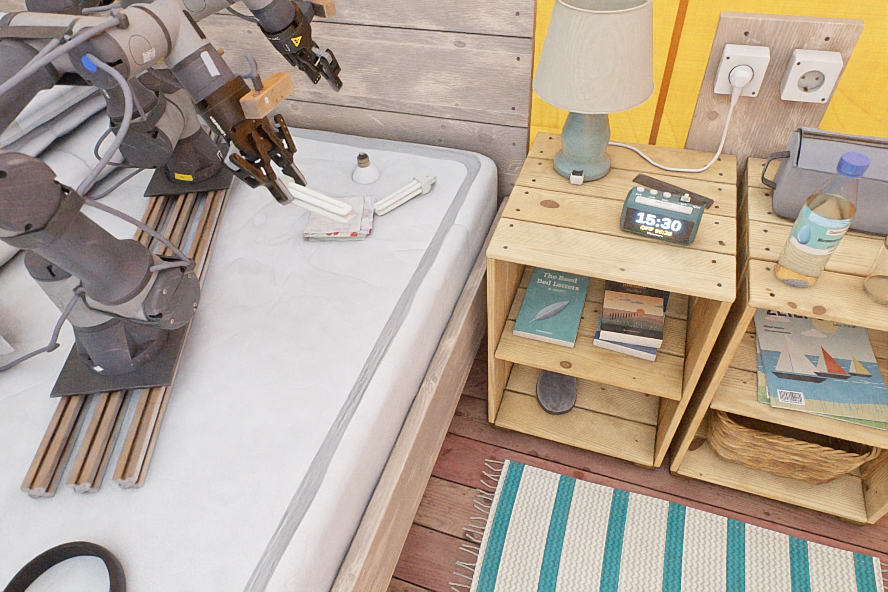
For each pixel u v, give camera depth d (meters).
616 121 1.288
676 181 1.106
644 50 0.926
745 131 1.118
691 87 1.181
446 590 1.187
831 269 0.924
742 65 0.996
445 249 1.096
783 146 1.115
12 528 0.765
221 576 0.702
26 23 0.657
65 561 0.728
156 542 0.736
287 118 1.463
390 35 1.210
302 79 1.364
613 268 0.955
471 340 1.234
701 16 1.085
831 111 1.124
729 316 1.013
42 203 0.569
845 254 0.944
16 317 0.971
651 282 0.930
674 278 0.931
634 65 0.927
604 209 1.062
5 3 1.504
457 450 1.403
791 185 0.962
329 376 0.904
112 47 0.623
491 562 1.214
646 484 1.316
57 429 0.835
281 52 0.999
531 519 1.271
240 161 0.757
